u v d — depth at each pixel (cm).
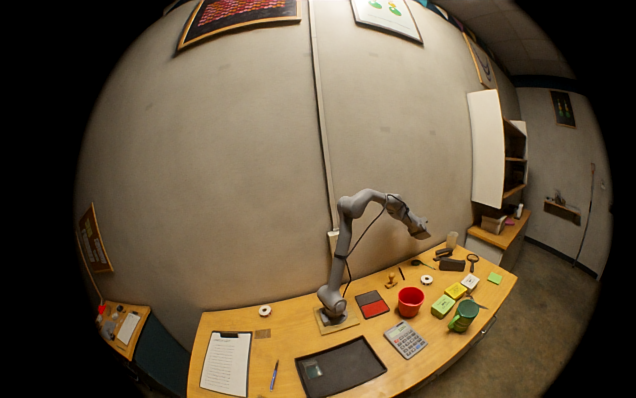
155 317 44.7
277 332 54.2
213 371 29.3
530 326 60.8
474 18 42.9
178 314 53.2
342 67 54.4
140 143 30.1
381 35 53.0
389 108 66.5
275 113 52.3
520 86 109.9
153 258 43.7
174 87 30.7
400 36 55.6
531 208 167.6
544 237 140.7
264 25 35.5
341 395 29.5
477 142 89.2
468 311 44.8
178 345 52.2
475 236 107.8
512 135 111.7
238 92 44.5
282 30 39.7
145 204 38.3
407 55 60.7
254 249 63.0
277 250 66.6
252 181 56.4
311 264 73.8
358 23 47.1
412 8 48.4
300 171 61.8
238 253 60.9
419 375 31.7
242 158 52.8
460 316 40.7
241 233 59.5
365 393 29.5
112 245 26.5
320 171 64.4
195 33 21.1
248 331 52.6
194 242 52.4
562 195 96.9
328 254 75.4
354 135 65.0
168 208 44.5
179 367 37.9
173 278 50.1
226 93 42.7
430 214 92.5
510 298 107.1
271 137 54.5
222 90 41.6
